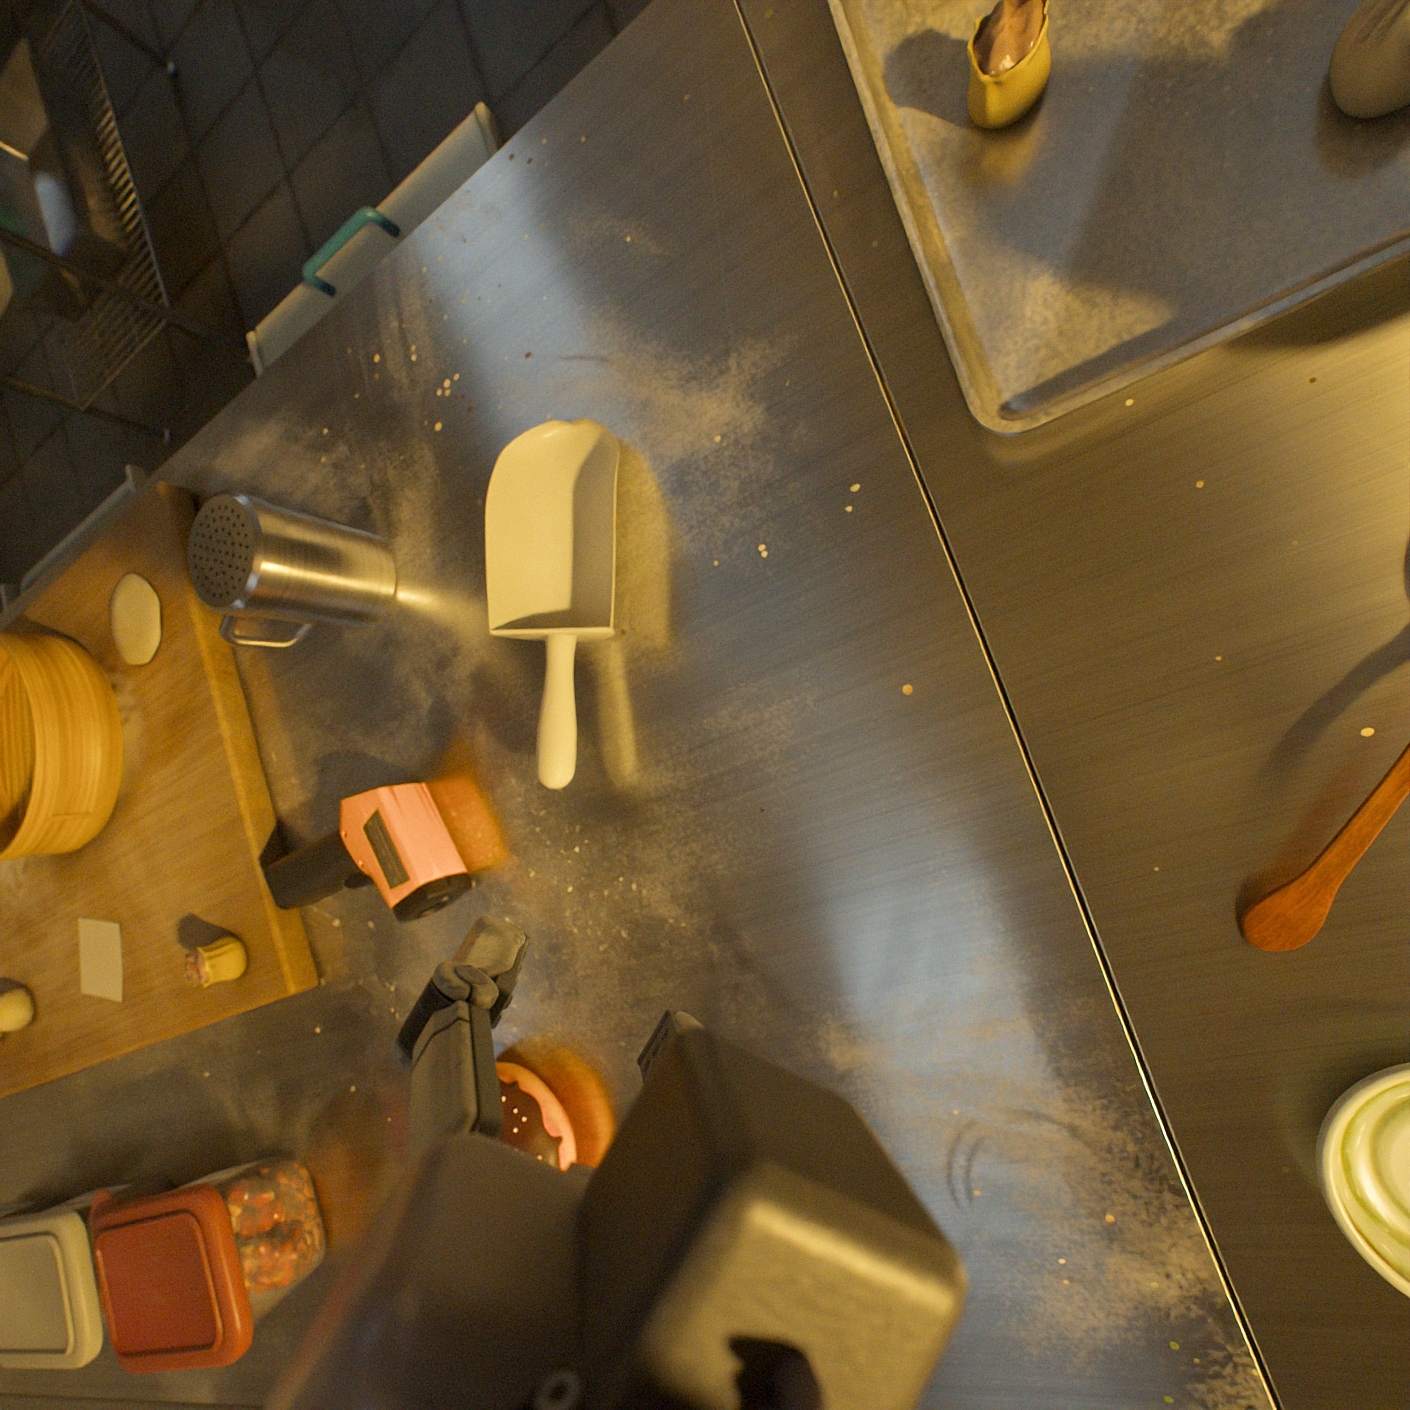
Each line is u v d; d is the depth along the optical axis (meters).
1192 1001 0.298
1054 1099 0.322
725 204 0.380
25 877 0.681
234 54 1.798
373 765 0.508
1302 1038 0.283
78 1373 0.705
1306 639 0.279
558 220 0.427
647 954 0.413
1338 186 0.269
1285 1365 0.289
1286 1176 0.286
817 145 0.358
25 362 2.293
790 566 0.370
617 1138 0.067
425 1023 0.116
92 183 1.653
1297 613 0.280
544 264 0.433
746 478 0.379
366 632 0.508
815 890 0.369
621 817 0.418
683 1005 0.404
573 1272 0.059
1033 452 0.319
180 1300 0.490
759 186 0.372
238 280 1.825
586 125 0.417
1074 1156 0.319
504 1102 0.416
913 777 0.346
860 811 0.358
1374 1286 0.276
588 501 0.418
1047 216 0.311
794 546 0.369
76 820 0.589
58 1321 0.560
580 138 0.419
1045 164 0.311
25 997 0.674
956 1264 0.051
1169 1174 0.304
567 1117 0.431
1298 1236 0.285
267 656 0.557
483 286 0.454
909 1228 0.051
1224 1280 0.300
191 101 1.879
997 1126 0.333
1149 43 0.294
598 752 0.424
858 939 0.360
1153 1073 0.305
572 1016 0.438
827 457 0.360
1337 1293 0.281
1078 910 0.316
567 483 0.422
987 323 0.322
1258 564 0.285
